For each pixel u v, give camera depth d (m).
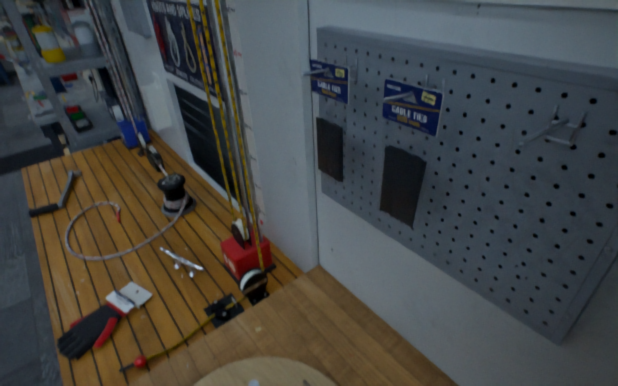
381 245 0.761
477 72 0.424
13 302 2.145
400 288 0.766
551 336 0.483
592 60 0.359
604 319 0.448
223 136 1.779
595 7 0.338
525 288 0.485
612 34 0.340
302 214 0.946
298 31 0.669
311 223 0.938
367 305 0.907
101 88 2.403
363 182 0.678
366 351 0.806
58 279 1.115
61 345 0.895
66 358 0.889
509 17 0.402
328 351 0.811
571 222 0.404
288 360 0.755
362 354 0.800
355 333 0.845
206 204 1.406
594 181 0.371
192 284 1.067
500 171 0.449
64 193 1.480
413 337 0.798
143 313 0.989
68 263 1.172
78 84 2.890
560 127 0.376
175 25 1.128
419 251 0.627
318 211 0.922
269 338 0.847
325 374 0.768
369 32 0.557
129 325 0.958
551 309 0.466
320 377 0.721
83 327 0.934
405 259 0.715
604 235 0.383
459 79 0.445
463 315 0.644
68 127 1.886
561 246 0.424
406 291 0.753
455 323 0.669
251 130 0.993
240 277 1.032
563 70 0.355
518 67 0.386
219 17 0.632
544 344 0.532
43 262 1.183
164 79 1.478
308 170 0.845
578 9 0.353
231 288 1.045
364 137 0.627
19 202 3.058
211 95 1.113
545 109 0.381
